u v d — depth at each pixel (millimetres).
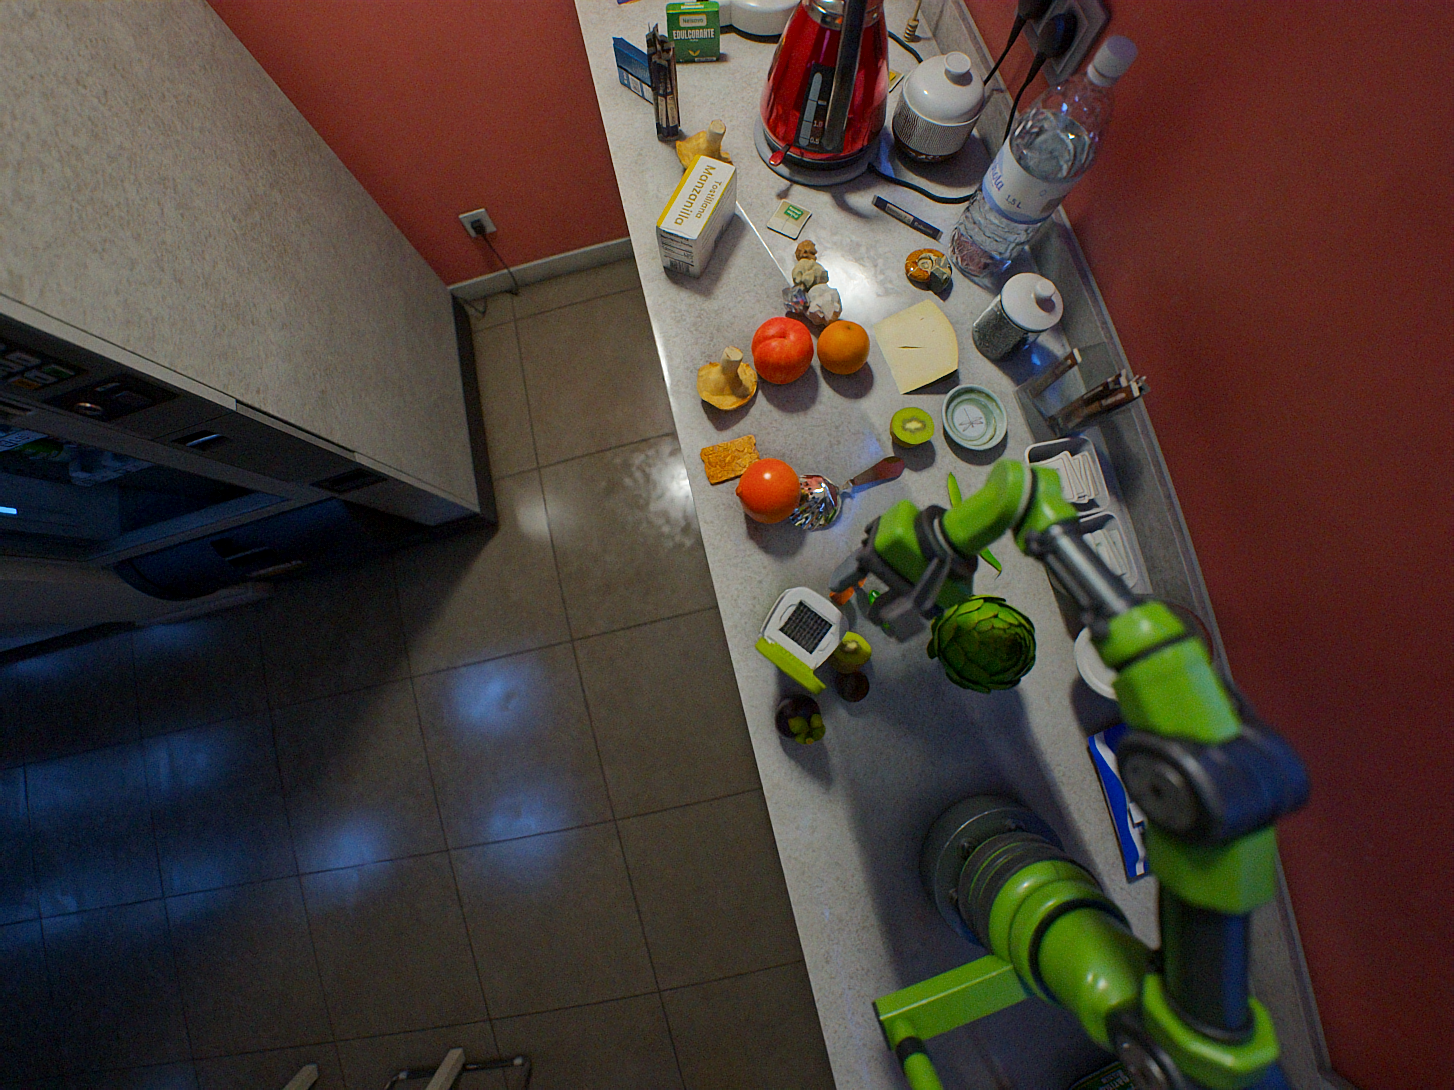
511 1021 1331
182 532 929
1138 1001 294
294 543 1049
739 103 675
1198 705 212
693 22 629
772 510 535
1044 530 288
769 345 550
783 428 612
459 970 1352
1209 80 379
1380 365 324
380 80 893
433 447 1162
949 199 641
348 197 968
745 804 1397
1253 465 435
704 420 615
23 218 396
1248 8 337
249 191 692
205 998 1349
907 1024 389
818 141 587
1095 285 562
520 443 1537
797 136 590
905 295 631
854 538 594
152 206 529
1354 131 302
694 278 640
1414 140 276
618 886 1375
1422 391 305
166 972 1360
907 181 653
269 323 696
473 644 1467
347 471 884
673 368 624
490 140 1086
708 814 1396
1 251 377
